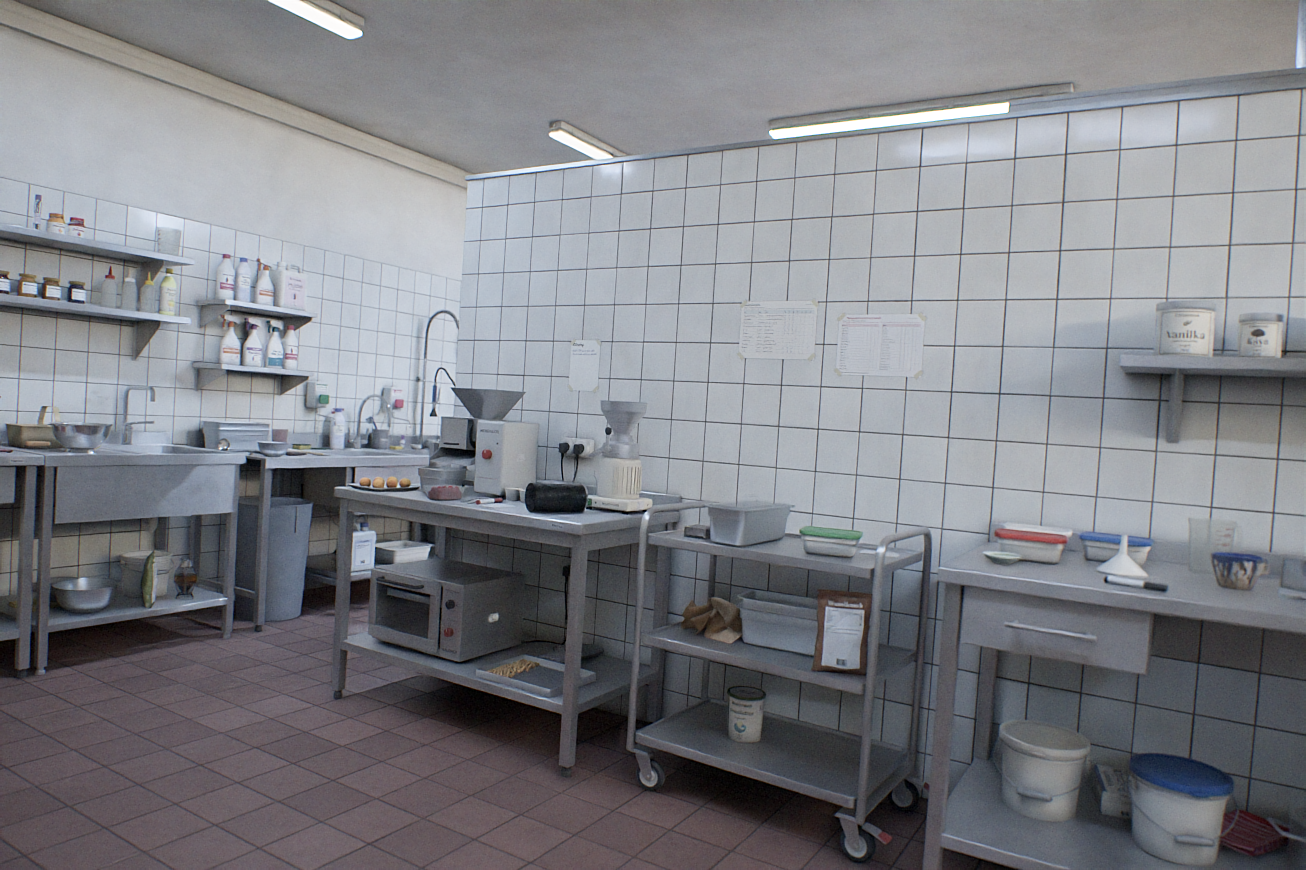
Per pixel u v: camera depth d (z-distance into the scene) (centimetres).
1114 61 380.8
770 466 318.9
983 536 279.9
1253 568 206.5
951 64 397.0
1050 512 269.6
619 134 530.1
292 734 309.0
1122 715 258.1
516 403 361.5
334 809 254.7
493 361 389.1
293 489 527.8
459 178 624.6
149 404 449.9
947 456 286.3
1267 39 348.3
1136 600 195.7
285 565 460.9
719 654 264.6
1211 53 365.2
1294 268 237.5
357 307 559.8
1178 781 210.9
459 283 636.4
